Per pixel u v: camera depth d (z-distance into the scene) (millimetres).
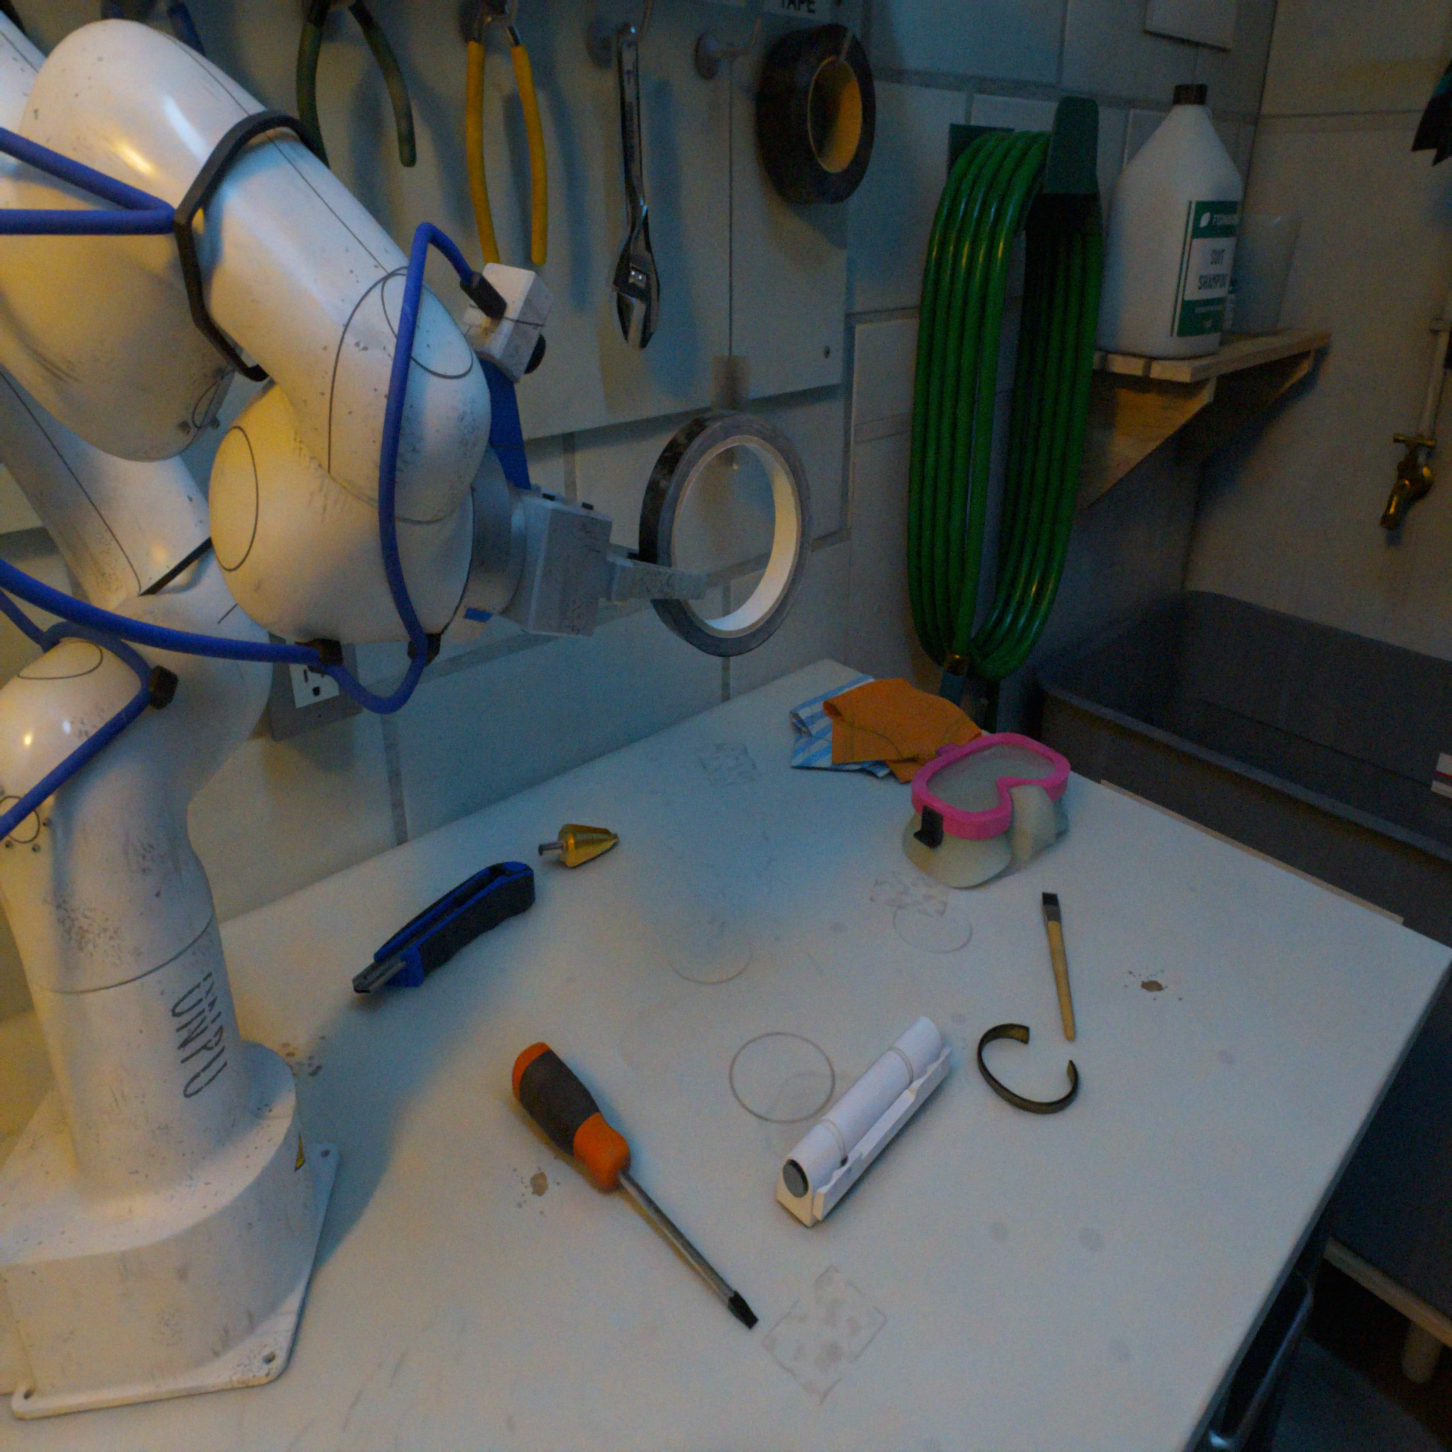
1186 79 1516
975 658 1293
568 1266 537
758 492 1090
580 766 999
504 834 894
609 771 991
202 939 463
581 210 838
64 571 658
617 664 1010
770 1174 588
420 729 872
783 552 597
